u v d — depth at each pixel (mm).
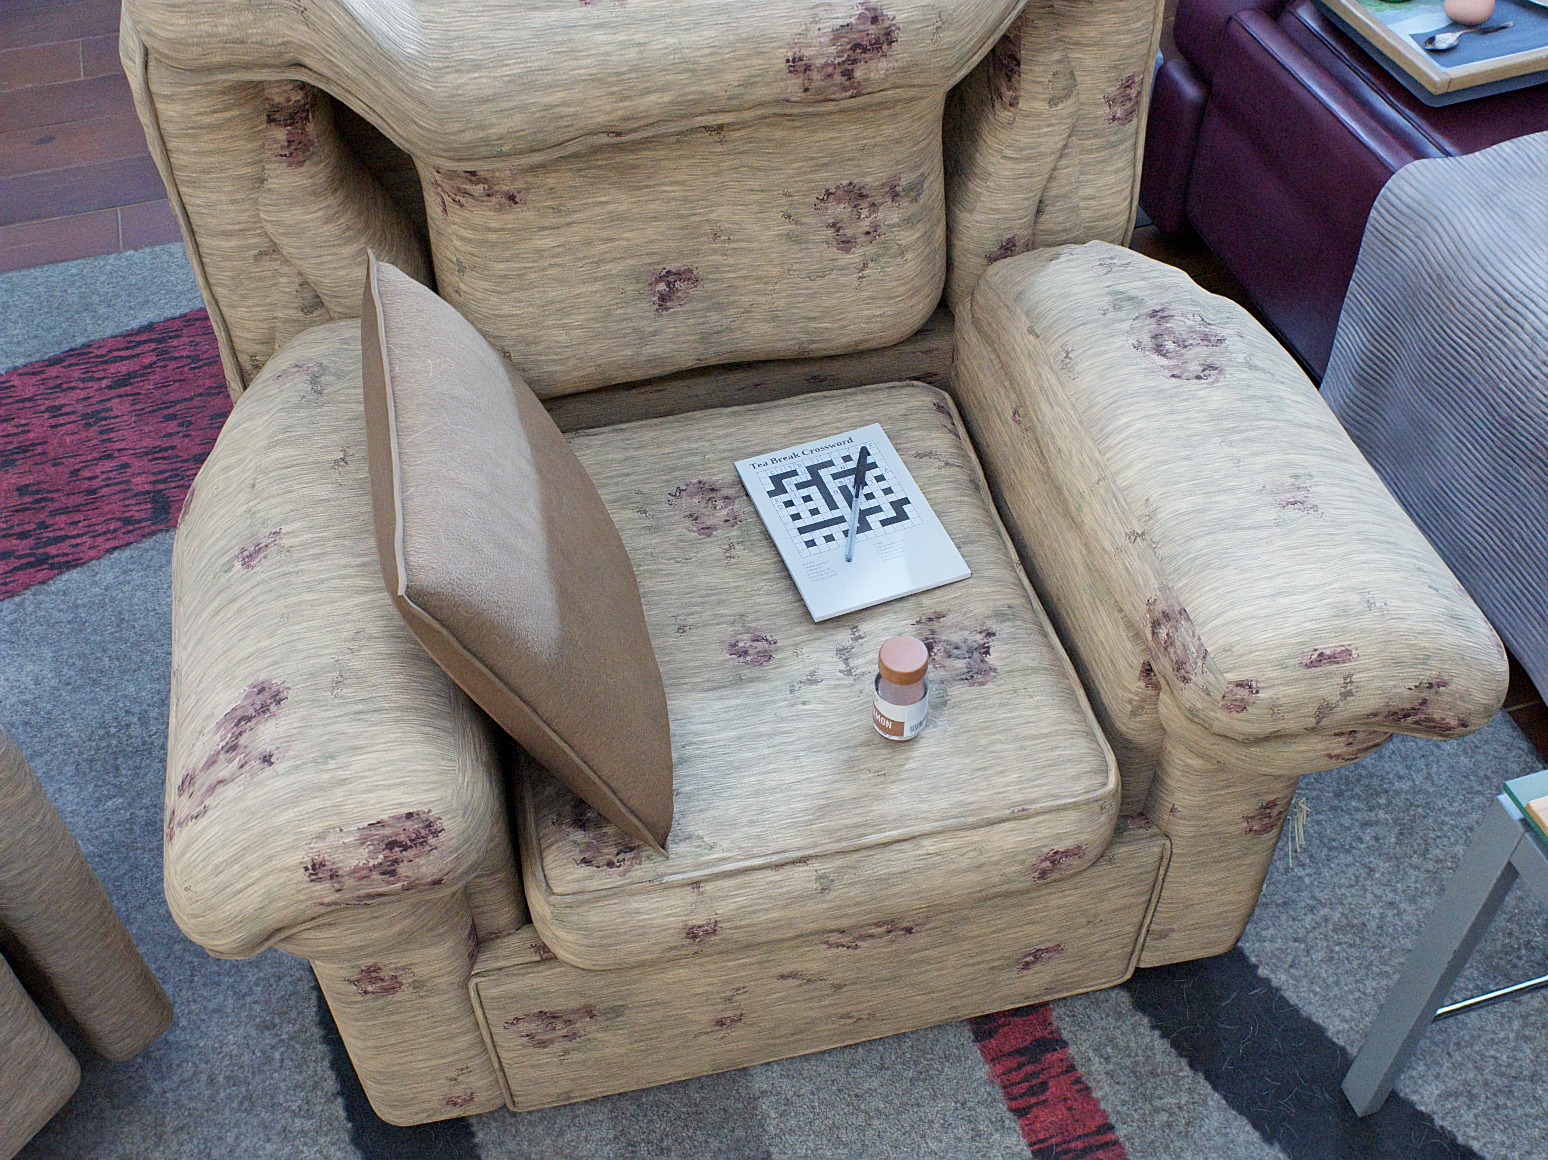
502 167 1317
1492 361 1743
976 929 1431
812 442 1544
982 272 1584
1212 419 1322
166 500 2126
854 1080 1567
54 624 1981
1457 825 1757
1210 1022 1604
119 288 2437
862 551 1446
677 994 1397
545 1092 1492
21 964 1430
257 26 1178
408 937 1185
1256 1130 1529
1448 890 1297
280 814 1044
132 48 1337
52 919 1338
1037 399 1410
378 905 1107
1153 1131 1529
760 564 1459
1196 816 1389
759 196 1450
